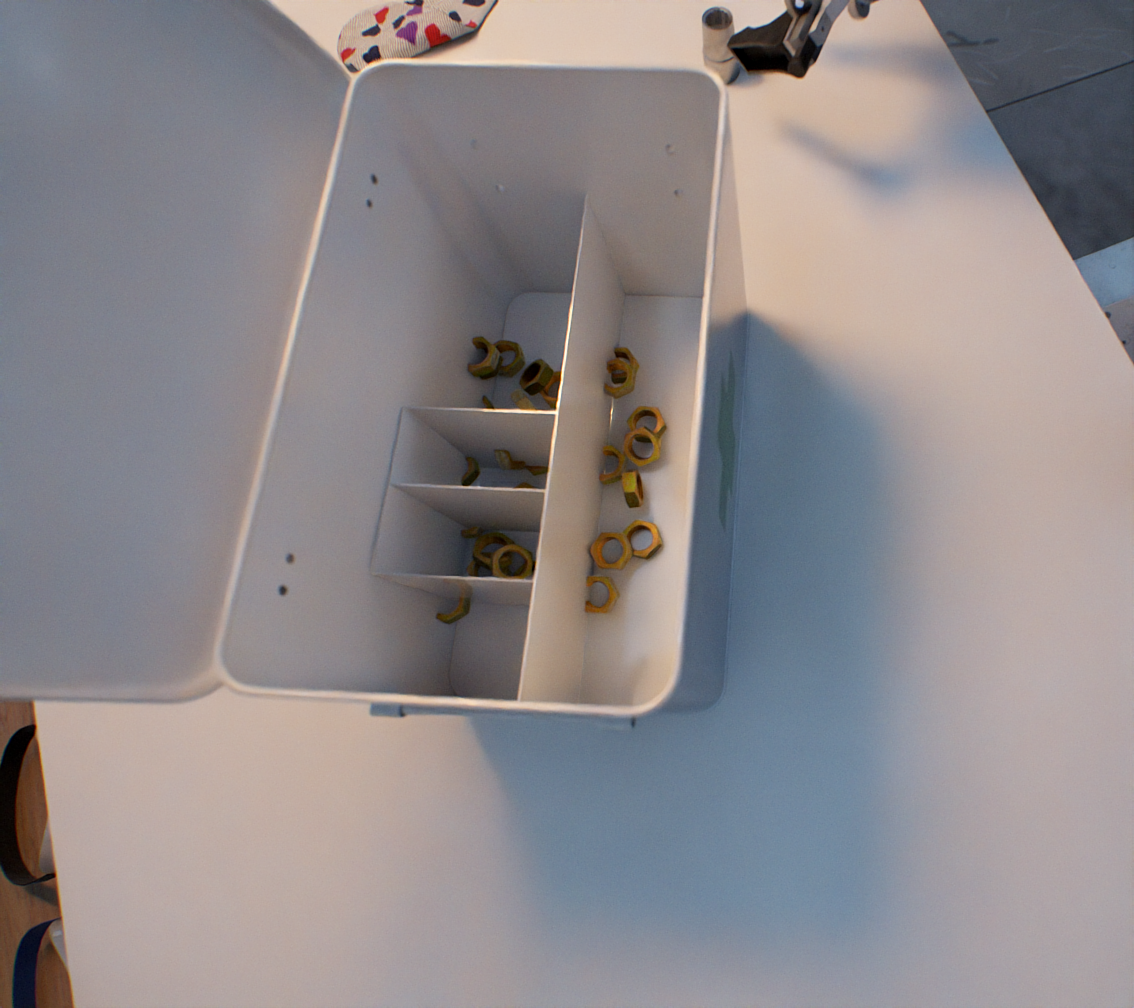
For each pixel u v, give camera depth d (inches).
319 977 16.59
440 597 17.55
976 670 17.93
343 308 13.33
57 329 10.21
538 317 20.55
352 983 16.54
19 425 9.79
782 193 21.56
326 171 14.11
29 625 9.79
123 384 10.90
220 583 12.01
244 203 12.67
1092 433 19.41
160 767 17.86
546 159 15.66
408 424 15.62
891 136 21.96
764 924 16.63
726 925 16.64
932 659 18.02
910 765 17.41
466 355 18.34
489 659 18.16
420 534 16.34
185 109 11.87
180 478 11.54
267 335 12.92
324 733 17.96
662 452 19.42
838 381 19.98
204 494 11.85
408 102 14.29
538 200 16.97
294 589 12.36
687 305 20.52
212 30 12.32
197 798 17.65
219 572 12.00
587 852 17.11
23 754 29.05
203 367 11.93
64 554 10.16
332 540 13.32
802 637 18.25
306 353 12.39
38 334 10.02
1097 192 57.54
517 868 17.06
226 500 12.16
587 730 17.81
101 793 17.74
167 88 11.64
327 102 14.21
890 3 23.25
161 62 11.58
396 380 15.20
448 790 17.55
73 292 10.40
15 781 28.94
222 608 11.99
